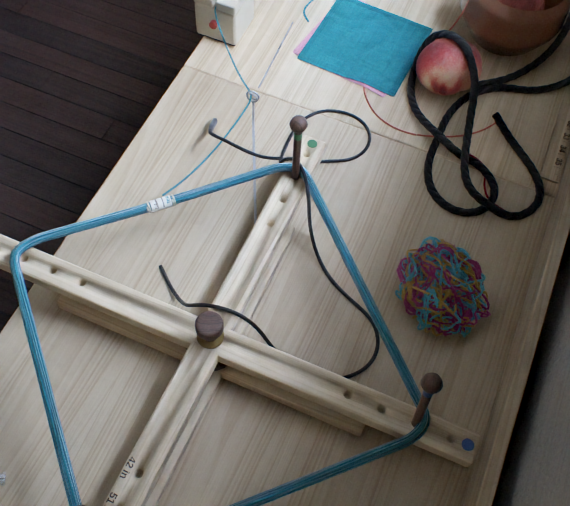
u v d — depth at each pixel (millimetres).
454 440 823
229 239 997
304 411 870
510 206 1041
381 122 1107
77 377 894
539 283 909
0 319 1874
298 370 848
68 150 2141
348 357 920
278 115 1106
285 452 859
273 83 1137
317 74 1149
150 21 2408
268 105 1115
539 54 1189
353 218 1021
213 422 873
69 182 2087
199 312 943
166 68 2311
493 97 1140
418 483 848
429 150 1072
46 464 842
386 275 979
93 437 859
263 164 1061
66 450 782
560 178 1069
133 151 1063
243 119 1100
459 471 856
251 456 855
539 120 1121
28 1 2431
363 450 864
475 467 850
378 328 865
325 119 1106
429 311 909
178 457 831
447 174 1065
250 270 910
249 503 760
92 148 2148
